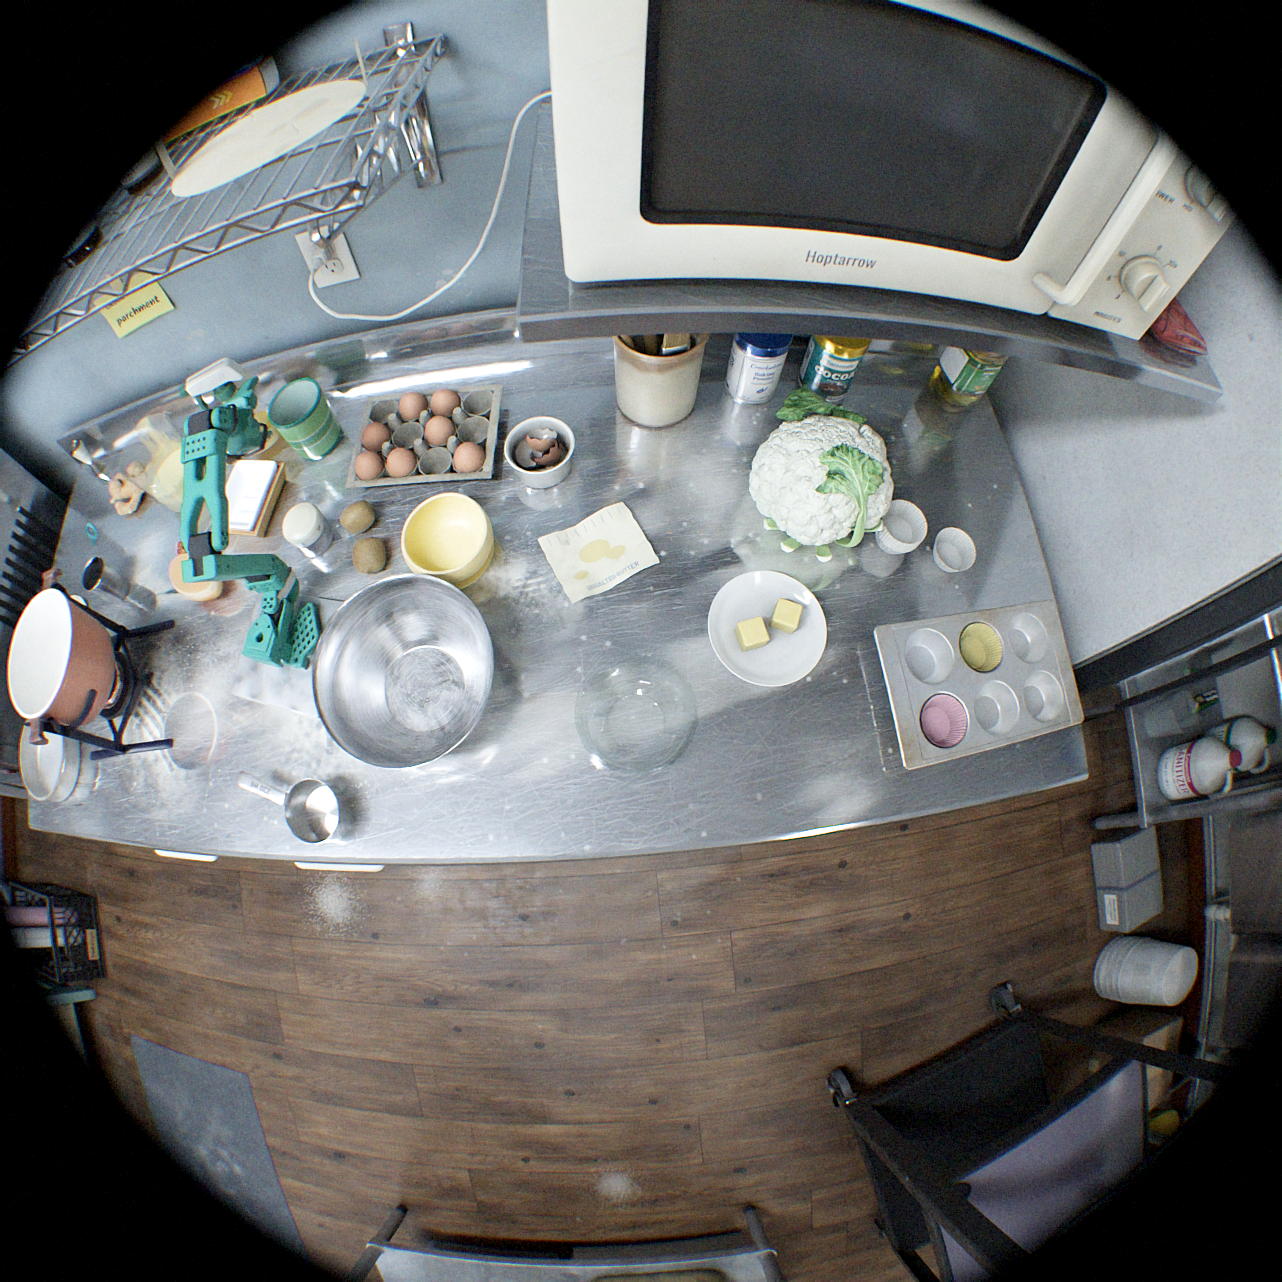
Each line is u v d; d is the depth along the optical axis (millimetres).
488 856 722
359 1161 1247
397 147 468
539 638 801
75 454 761
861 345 811
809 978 1508
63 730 560
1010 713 781
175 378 805
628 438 890
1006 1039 1281
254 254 631
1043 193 286
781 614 789
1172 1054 742
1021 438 995
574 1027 1444
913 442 918
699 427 901
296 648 744
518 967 1484
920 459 910
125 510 812
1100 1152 770
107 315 599
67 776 663
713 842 742
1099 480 800
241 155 313
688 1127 1367
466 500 803
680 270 374
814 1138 1361
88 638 578
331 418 825
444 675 779
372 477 817
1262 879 886
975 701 801
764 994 1492
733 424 906
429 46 410
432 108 500
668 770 763
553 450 825
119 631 731
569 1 173
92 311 297
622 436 890
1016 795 773
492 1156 1303
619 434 891
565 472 849
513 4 379
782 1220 1265
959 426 936
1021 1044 1275
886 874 1595
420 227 682
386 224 661
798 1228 1254
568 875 1562
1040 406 918
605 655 799
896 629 791
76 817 673
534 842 730
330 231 366
